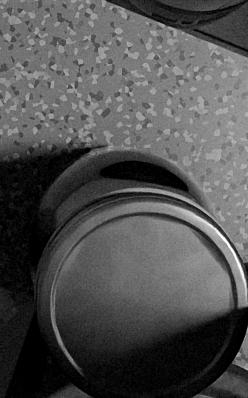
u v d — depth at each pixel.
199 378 0.145
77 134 0.287
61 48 0.284
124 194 0.147
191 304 0.144
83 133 0.287
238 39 1.190
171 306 0.144
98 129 0.288
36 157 0.287
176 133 0.289
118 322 0.143
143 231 0.142
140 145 0.289
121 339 0.144
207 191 0.292
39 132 0.287
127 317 0.143
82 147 0.288
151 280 0.143
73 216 0.151
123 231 0.142
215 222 0.148
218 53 0.287
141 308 0.143
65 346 0.143
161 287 0.143
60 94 0.285
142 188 0.151
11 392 0.128
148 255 0.142
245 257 0.295
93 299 0.143
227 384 0.201
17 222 0.289
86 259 0.142
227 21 1.187
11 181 0.288
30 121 0.286
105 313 0.143
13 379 0.132
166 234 0.142
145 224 0.142
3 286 0.292
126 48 0.285
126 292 0.143
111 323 0.143
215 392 0.202
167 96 0.288
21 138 0.286
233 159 0.291
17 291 0.292
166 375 0.145
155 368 0.145
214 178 0.292
